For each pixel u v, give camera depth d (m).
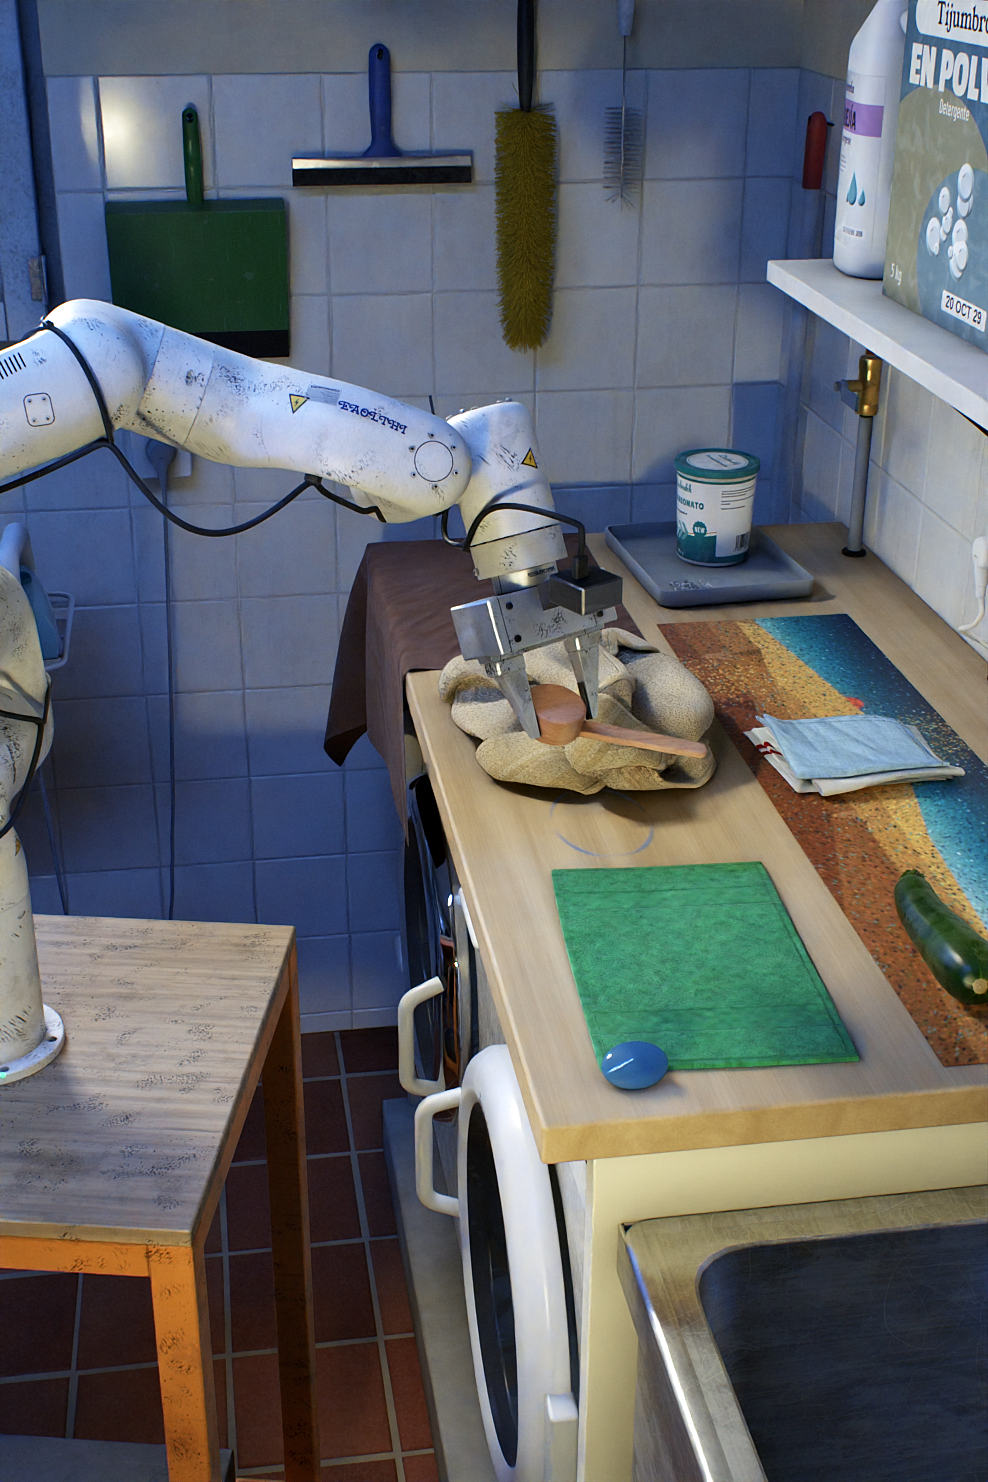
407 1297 2.601
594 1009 1.458
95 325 1.317
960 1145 1.401
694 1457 1.181
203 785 2.963
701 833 1.735
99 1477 1.987
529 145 2.572
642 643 2.027
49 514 2.742
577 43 2.580
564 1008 1.466
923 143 1.763
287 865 3.047
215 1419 1.527
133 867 3.005
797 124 2.664
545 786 1.796
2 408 1.307
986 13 1.613
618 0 2.540
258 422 1.395
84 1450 2.021
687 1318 1.288
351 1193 2.806
